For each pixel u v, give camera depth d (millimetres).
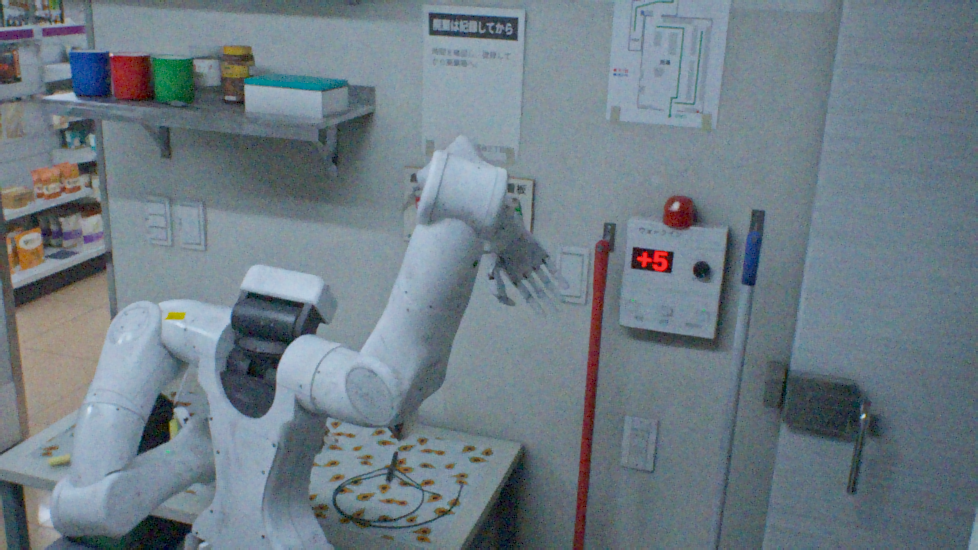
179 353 1426
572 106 1869
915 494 1793
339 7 1960
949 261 1658
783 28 1712
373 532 1762
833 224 1700
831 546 1873
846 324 1743
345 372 1212
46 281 5329
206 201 2192
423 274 1122
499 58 1884
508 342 2057
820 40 1699
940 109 1595
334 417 1277
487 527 2050
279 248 2168
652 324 1900
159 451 1467
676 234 1833
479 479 1956
